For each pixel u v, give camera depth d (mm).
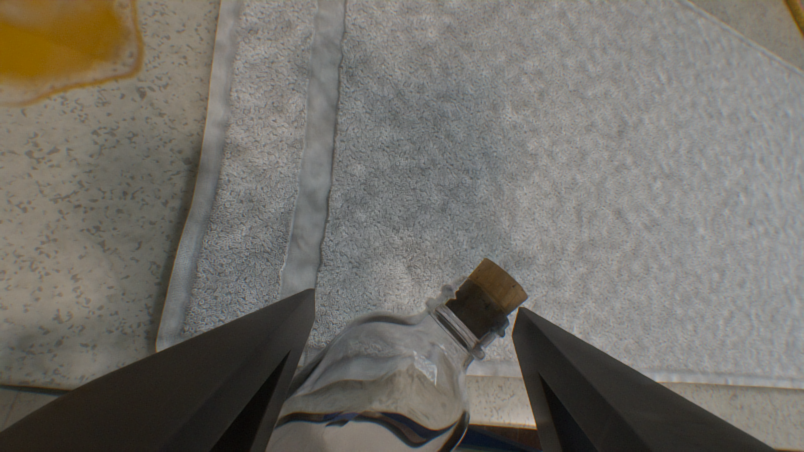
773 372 376
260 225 210
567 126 317
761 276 394
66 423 57
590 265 302
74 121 188
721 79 424
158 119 202
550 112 312
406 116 258
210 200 202
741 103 433
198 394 66
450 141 268
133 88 200
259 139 217
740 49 452
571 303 288
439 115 268
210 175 204
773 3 516
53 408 60
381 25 261
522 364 111
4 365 164
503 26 306
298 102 230
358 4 257
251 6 228
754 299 383
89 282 180
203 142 205
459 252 257
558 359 91
